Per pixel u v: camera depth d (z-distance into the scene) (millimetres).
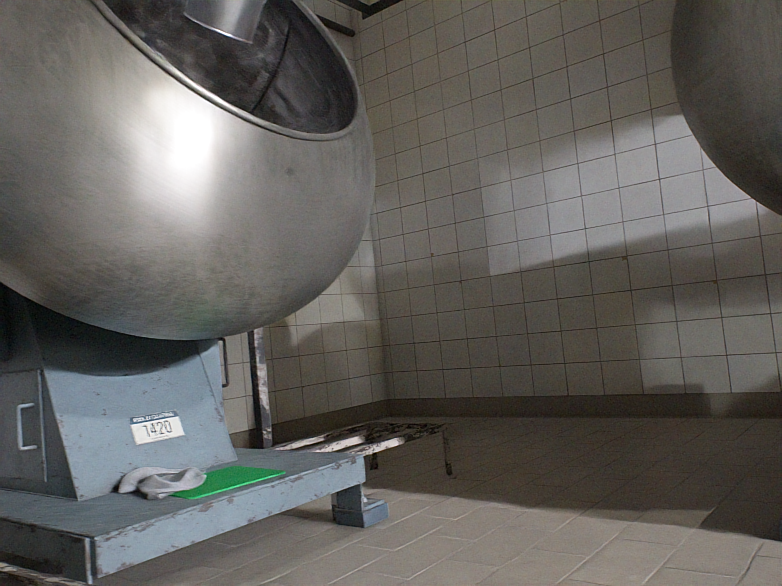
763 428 2791
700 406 3190
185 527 1439
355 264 4285
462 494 2171
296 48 2242
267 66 2348
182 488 1601
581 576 1399
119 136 1263
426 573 1501
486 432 3363
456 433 3422
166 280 1389
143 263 1349
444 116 4070
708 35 1501
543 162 3670
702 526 1642
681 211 3229
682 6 1640
